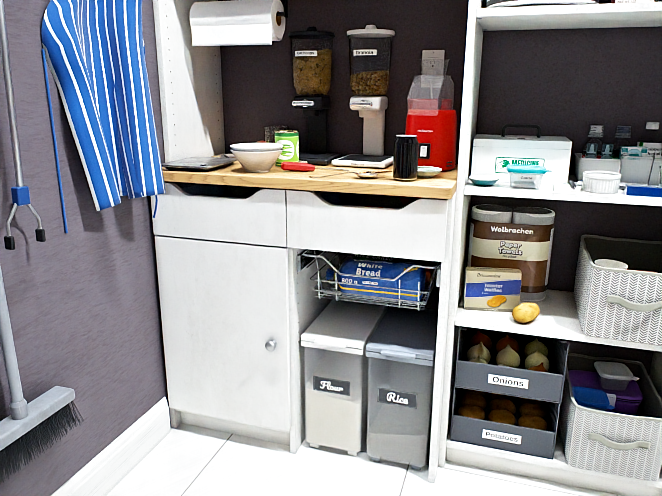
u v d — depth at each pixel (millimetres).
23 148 1233
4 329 1160
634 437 1501
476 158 1573
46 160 1297
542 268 1689
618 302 1423
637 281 1399
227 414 1791
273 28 1644
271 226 1567
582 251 1639
